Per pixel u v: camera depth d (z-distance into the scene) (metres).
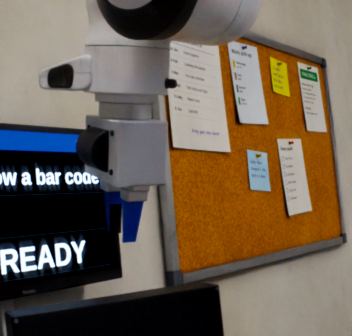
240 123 1.502
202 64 1.401
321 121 1.896
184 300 0.657
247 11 0.552
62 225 0.921
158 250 1.206
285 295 1.594
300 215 1.695
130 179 0.586
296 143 1.735
